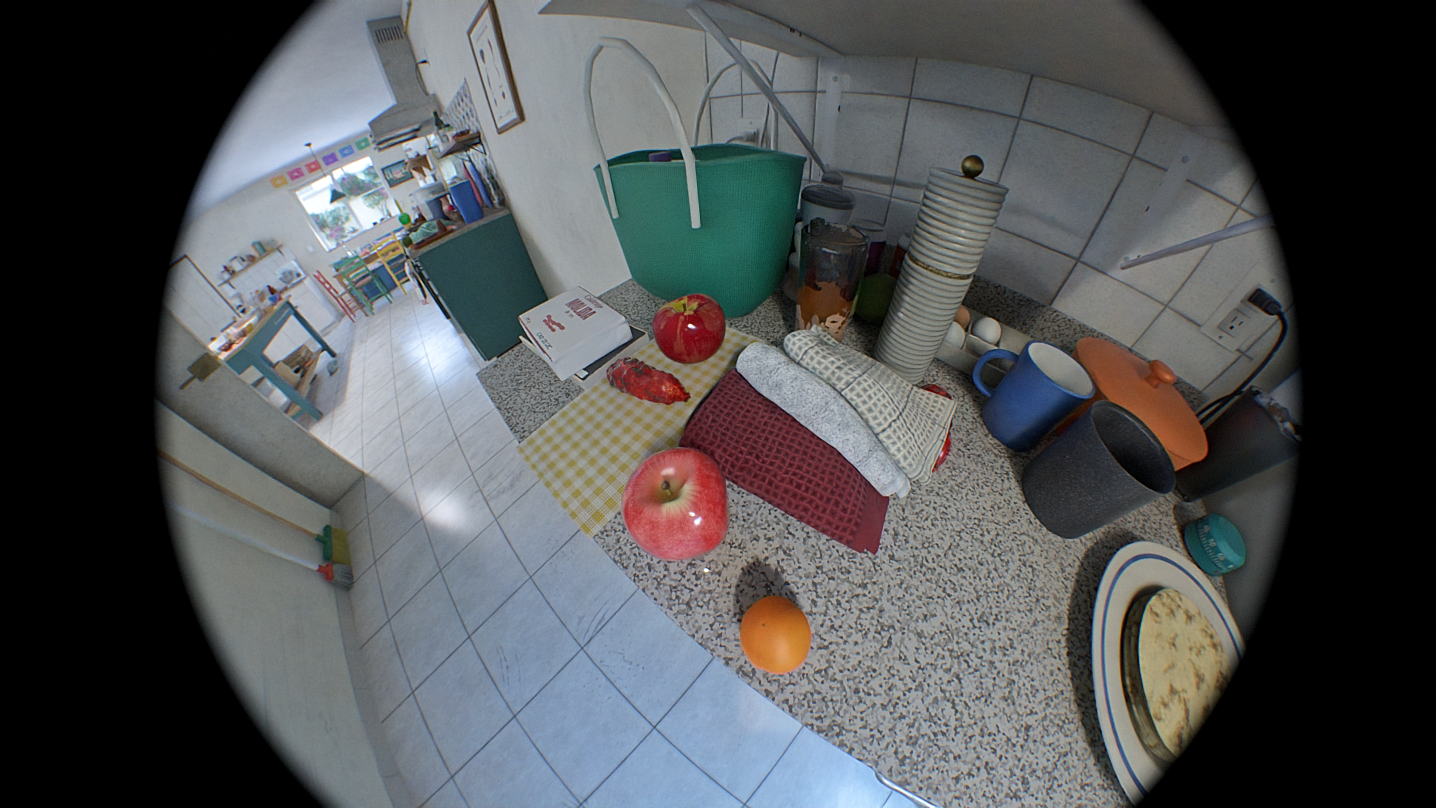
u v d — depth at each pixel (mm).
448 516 1098
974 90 236
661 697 710
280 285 2184
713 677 753
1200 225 137
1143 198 174
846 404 236
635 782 535
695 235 324
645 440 289
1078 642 132
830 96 349
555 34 495
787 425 243
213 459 432
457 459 1312
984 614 166
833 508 201
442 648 731
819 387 237
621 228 385
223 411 519
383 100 1704
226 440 538
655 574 209
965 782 95
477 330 1554
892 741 123
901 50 234
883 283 355
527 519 1111
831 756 572
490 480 1233
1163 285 200
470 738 549
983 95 234
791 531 228
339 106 1295
